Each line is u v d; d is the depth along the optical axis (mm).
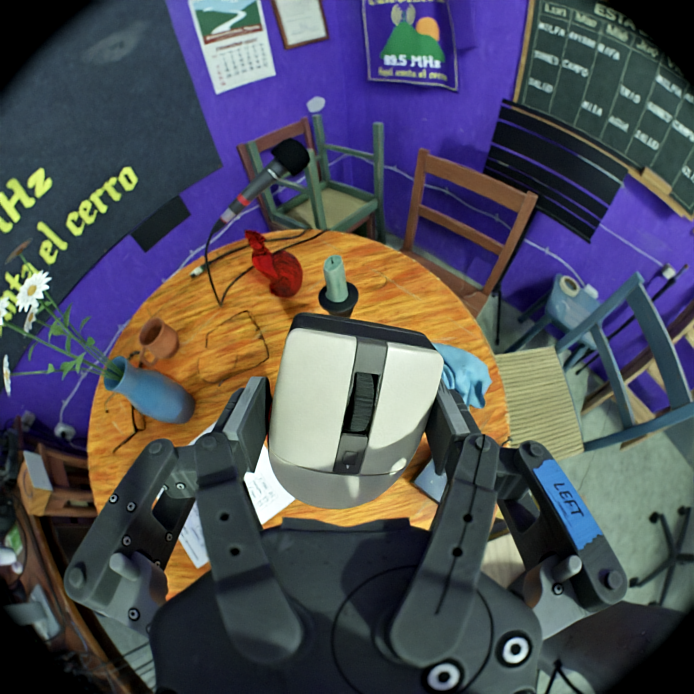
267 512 400
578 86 381
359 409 86
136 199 724
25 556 252
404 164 1246
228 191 1053
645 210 498
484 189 669
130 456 451
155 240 907
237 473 64
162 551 52
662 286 590
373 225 1341
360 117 1151
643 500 758
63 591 247
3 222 309
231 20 434
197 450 70
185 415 465
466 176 676
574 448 639
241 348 556
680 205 349
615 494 836
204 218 1051
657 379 645
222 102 717
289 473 100
